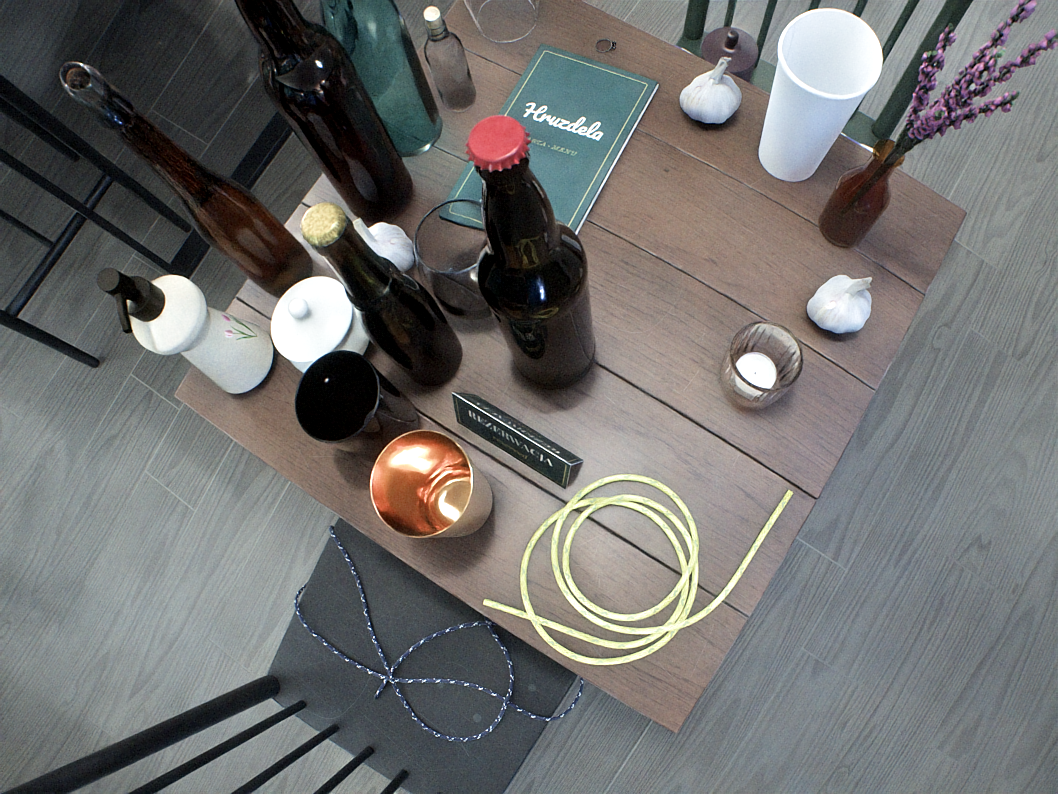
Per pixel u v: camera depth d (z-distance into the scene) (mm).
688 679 514
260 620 1259
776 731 1243
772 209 540
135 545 1270
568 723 1246
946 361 1290
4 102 1200
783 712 1245
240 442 528
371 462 526
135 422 1289
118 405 1292
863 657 1251
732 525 522
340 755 1241
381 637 805
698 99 509
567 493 524
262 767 1239
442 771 794
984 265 1305
